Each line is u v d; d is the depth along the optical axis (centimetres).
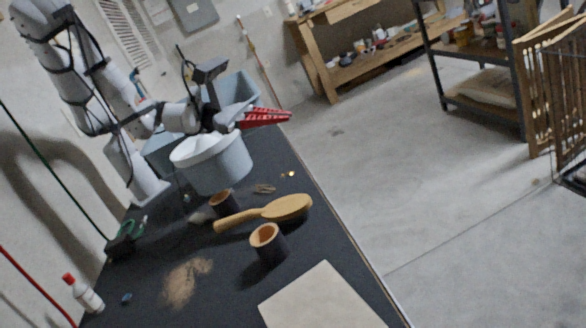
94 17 185.0
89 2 188.1
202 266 67.4
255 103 135.8
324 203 68.4
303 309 48.1
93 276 85.7
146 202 108.7
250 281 57.9
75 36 71.4
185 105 72.7
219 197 81.6
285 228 66.8
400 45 340.0
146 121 78.9
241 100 218.9
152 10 337.0
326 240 58.8
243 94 218.0
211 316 54.4
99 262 91.0
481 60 177.1
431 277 133.1
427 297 126.4
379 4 379.5
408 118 255.5
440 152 201.9
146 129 79.2
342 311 45.0
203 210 88.4
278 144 105.0
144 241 87.4
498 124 199.5
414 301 127.4
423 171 193.7
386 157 223.1
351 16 378.1
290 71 385.7
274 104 394.9
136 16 299.6
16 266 57.3
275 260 58.1
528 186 149.3
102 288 75.9
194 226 83.1
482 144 190.4
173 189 110.4
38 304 64.5
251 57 372.3
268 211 68.4
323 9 311.3
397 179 198.0
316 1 348.6
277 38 370.9
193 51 358.4
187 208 93.5
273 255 57.7
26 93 94.2
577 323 93.8
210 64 71.1
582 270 106.5
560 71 131.0
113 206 113.0
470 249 135.9
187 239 79.1
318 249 57.7
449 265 134.1
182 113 76.8
